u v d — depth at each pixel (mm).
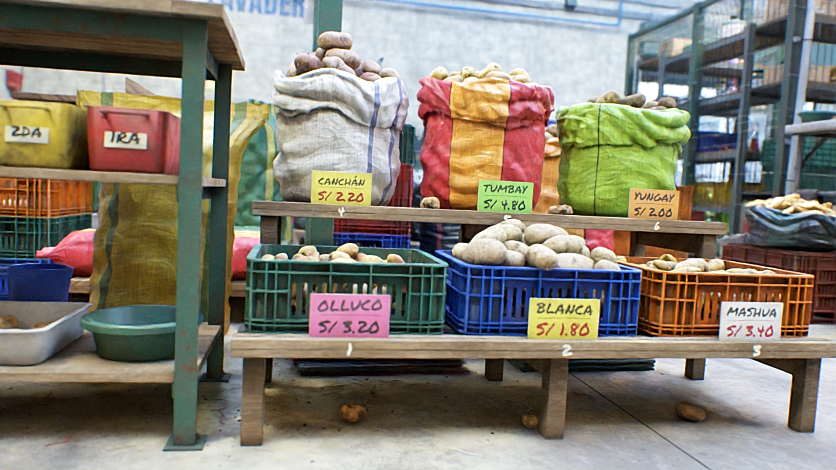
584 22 8291
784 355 1346
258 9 7625
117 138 1116
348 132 1645
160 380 1152
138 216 1648
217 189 1541
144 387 1491
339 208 1568
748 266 1630
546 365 1302
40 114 1090
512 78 1822
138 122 1120
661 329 1362
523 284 1303
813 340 1389
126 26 1094
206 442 1193
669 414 1490
